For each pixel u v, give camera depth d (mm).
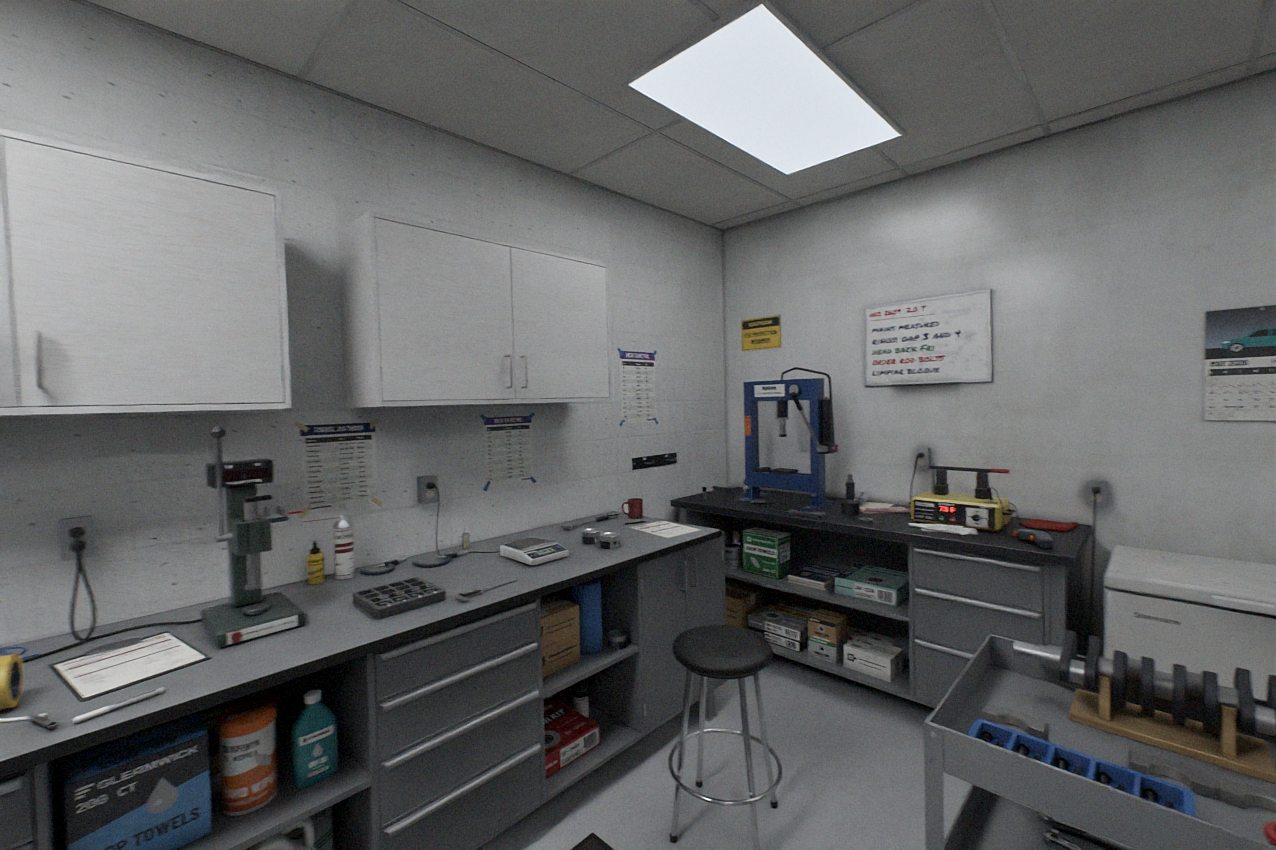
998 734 1154
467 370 2090
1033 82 2099
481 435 2494
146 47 1675
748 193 3146
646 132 2403
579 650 2125
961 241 2805
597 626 2193
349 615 1625
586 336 2518
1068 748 1083
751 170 2831
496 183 2544
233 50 1795
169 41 1713
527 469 2670
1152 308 2324
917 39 1825
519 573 1985
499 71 1939
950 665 2356
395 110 2176
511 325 2230
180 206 1483
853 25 1748
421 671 1578
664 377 3401
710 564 2578
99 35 1602
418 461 2284
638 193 3103
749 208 3394
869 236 3124
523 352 2272
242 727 1353
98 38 1601
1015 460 2683
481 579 1928
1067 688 1357
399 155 2223
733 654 1826
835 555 3285
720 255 3821
